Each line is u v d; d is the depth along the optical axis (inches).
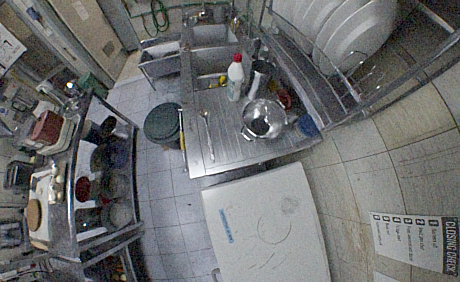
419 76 4.63
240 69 18.67
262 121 24.64
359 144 13.50
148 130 38.41
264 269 15.26
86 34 36.76
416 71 2.33
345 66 9.50
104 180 36.34
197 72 41.27
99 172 41.71
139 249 36.65
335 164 18.52
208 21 43.40
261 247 16.90
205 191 20.10
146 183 48.50
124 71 75.36
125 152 44.13
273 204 19.91
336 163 18.27
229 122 24.32
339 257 16.13
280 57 13.18
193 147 21.71
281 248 16.84
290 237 17.64
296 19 9.35
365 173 12.77
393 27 4.62
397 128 8.03
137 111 62.13
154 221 42.68
